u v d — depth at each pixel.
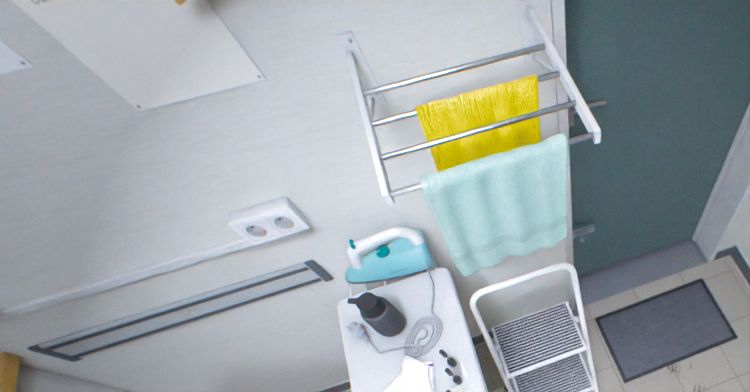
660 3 1.029
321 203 0.983
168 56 0.641
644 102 1.287
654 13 1.046
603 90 1.193
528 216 0.752
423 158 0.977
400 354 1.037
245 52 0.672
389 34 0.728
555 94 0.955
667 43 1.135
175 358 1.286
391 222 1.117
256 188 0.890
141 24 0.599
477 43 0.794
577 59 1.080
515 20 0.783
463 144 0.761
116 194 0.797
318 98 0.777
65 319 1.008
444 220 0.680
